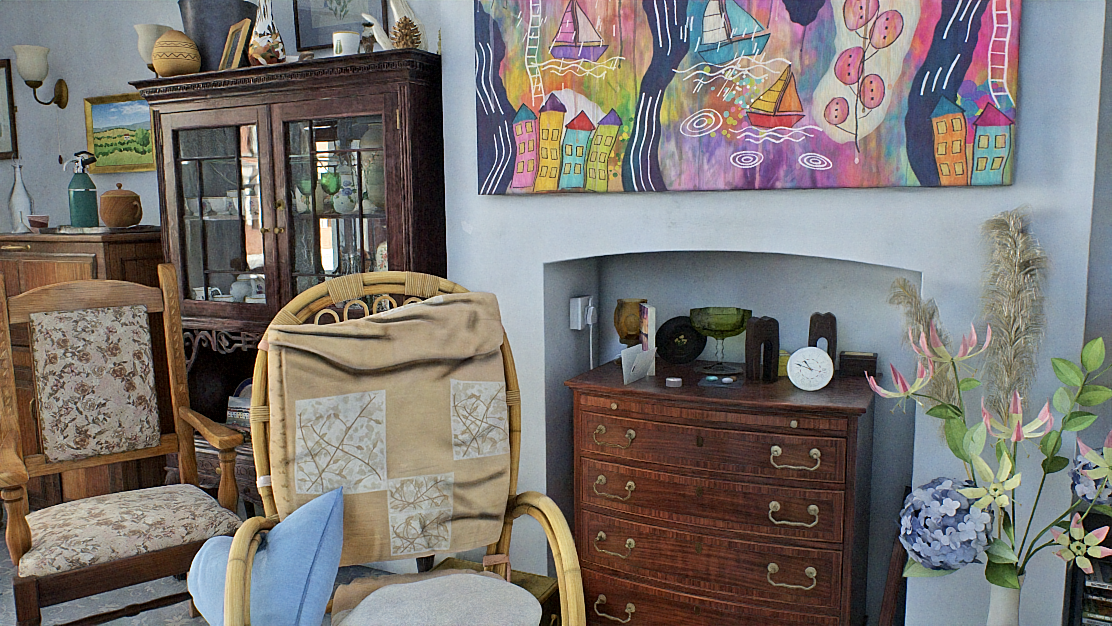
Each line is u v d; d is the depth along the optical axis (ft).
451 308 5.759
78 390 7.628
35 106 11.455
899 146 5.678
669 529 6.644
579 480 7.101
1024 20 5.370
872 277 7.118
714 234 6.453
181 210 8.781
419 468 5.762
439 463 5.811
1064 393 5.315
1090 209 5.336
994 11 5.330
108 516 7.001
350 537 5.706
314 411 5.620
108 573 6.504
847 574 6.190
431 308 5.744
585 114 6.669
